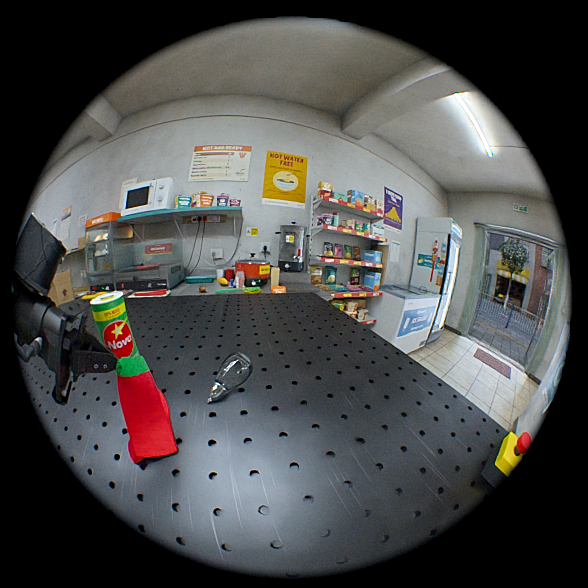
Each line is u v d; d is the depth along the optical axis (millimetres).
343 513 65
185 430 158
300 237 1265
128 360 125
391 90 423
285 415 218
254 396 251
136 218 782
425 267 1898
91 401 105
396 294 1466
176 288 1041
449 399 197
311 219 1450
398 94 415
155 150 796
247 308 654
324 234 1548
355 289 1523
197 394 230
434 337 1975
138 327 393
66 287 482
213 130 924
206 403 217
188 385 245
